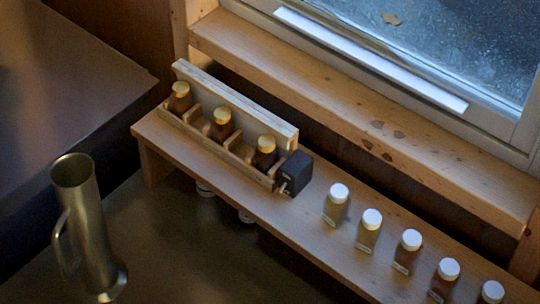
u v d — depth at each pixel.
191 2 1.075
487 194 0.883
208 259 1.058
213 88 1.004
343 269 0.891
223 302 1.007
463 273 0.899
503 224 0.875
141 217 1.107
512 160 0.910
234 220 1.115
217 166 1.005
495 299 0.806
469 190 0.886
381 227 0.944
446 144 0.943
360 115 0.974
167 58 1.361
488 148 0.926
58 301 0.991
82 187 0.847
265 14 1.086
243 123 1.005
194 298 1.009
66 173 0.889
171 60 1.355
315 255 0.904
